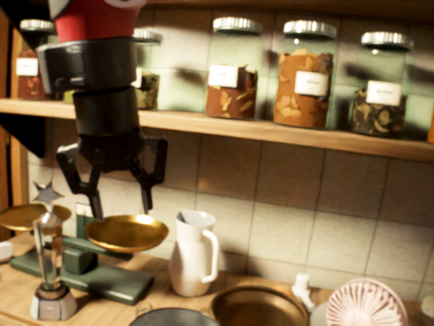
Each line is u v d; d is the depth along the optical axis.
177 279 0.698
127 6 0.304
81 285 0.671
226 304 0.509
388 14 0.633
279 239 0.820
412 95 0.693
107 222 0.731
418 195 0.726
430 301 0.637
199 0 0.712
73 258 0.692
